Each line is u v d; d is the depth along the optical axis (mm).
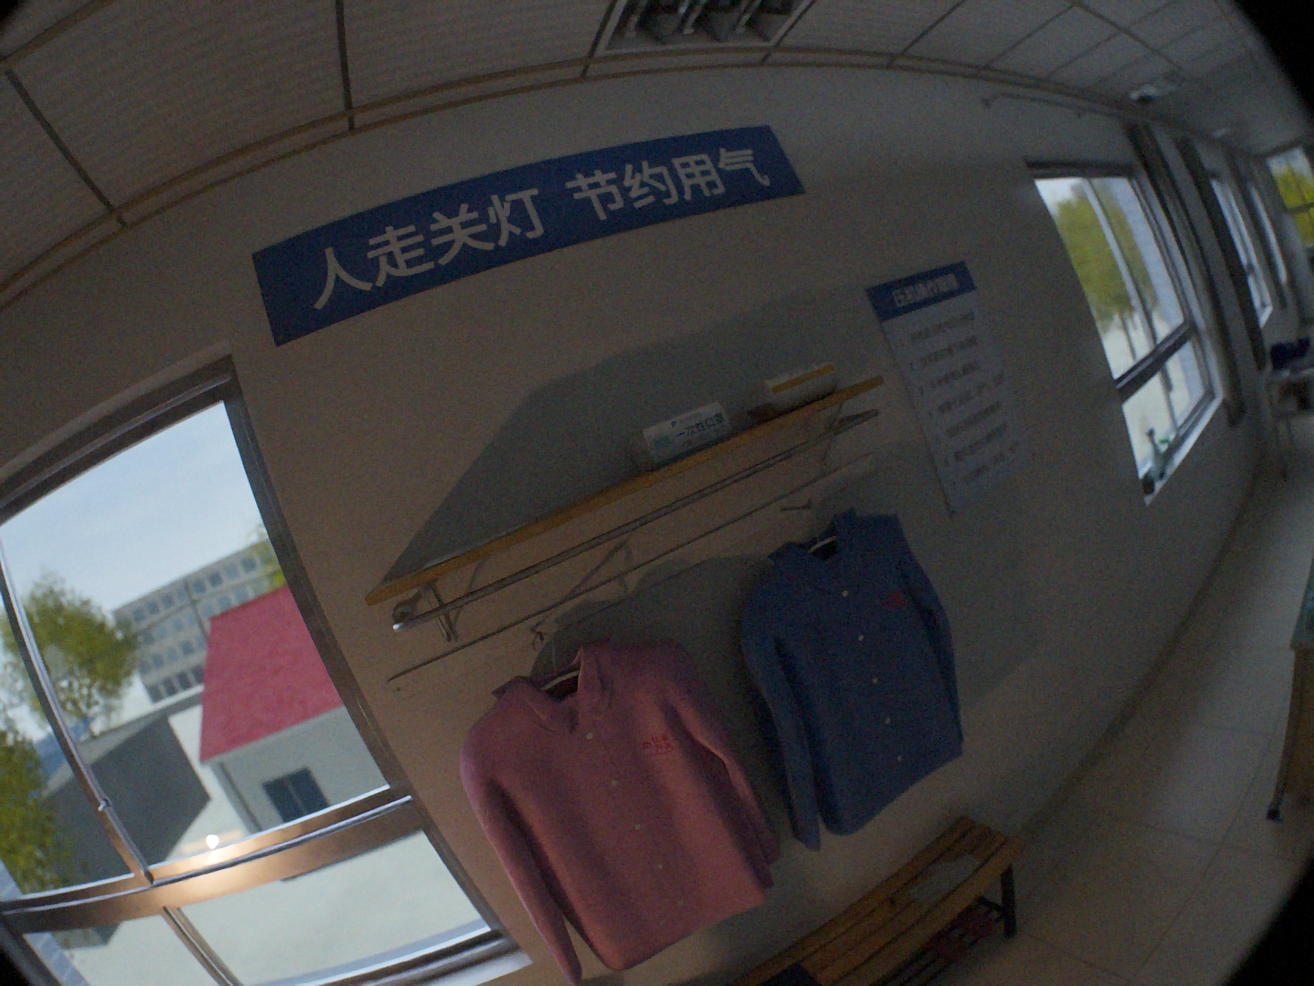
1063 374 1862
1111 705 1887
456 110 1275
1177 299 2630
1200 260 2457
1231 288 2956
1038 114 2071
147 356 1034
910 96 1758
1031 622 1713
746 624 1263
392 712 1151
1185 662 1970
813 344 1509
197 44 662
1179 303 2631
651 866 1141
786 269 1504
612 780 1132
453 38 1017
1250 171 4376
